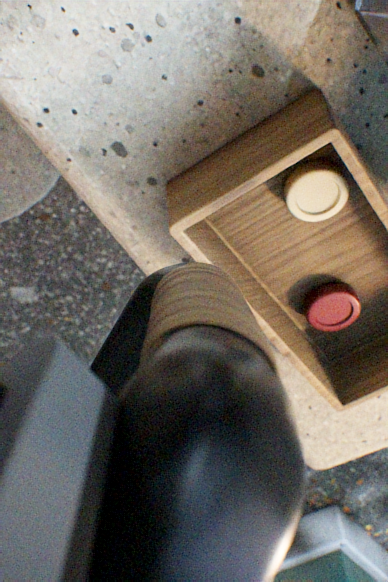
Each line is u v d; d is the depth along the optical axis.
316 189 0.393
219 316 0.066
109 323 1.496
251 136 0.373
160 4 0.333
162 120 0.373
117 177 0.394
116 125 0.373
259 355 0.060
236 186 0.352
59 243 1.344
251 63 0.356
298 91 0.369
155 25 0.340
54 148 0.381
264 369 0.055
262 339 0.067
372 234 0.430
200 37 0.345
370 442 0.585
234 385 0.050
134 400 0.051
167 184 0.396
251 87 0.365
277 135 0.359
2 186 0.740
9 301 1.432
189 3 0.334
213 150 0.388
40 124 0.370
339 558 1.967
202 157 0.390
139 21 0.338
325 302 0.453
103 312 1.473
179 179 0.390
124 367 0.110
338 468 1.933
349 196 0.410
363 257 0.442
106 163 0.388
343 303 0.454
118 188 0.399
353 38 0.352
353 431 0.573
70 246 1.351
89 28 0.338
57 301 1.442
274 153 0.350
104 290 1.433
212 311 0.067
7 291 1.413
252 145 0.367
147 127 0.375
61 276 1.399
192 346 0.055
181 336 0.060
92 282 1.416
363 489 2.015
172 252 0.433
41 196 0.757
